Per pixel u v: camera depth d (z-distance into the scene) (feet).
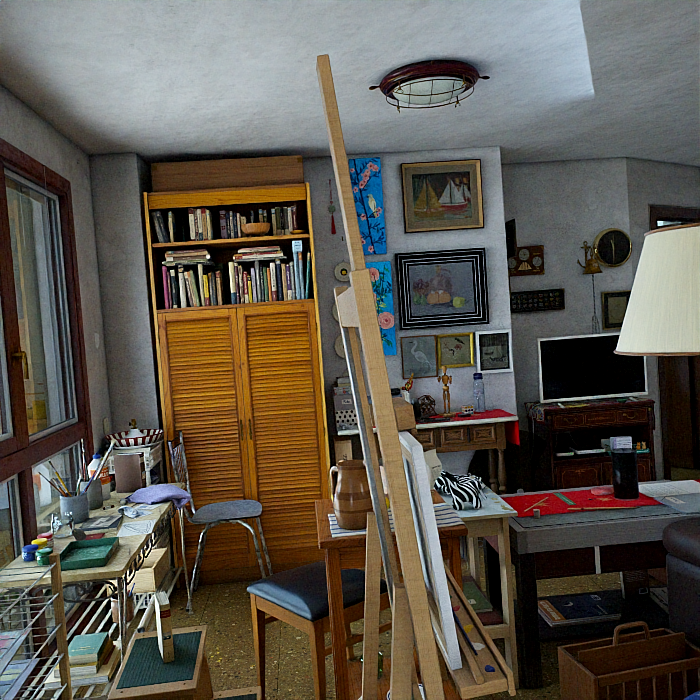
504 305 14.750
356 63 9.315
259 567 13.157
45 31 7.683
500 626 8.695
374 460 5.305
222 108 10.792
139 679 6.611
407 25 8.220
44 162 10.550
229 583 13.102
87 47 8.183
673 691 7.576
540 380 15.262
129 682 6.560
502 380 14.806
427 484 3.818
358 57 9.107
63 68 8.759
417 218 14.519
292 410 13.106
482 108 11.797
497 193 14.654
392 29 8.303
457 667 3.867
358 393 4.519
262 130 12.155
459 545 6.283
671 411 19.487
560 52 9.456
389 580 4.575
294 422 13.115
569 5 7.995
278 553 13.160
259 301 13.047
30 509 9.024
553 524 8.805
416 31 8.412
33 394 12.862
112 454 12.090
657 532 8.753
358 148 13.918
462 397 14.760
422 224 14.531
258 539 13.123
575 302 16.666
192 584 11.939
